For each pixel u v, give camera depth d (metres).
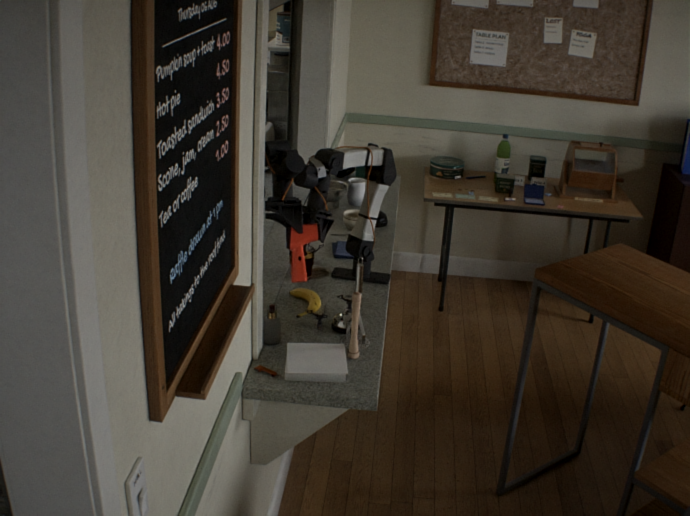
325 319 2.454
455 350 4.148
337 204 3.387
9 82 0.796
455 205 4.271
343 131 4.478
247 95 1.844
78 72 0.839
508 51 4.491
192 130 1.347
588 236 4.750
